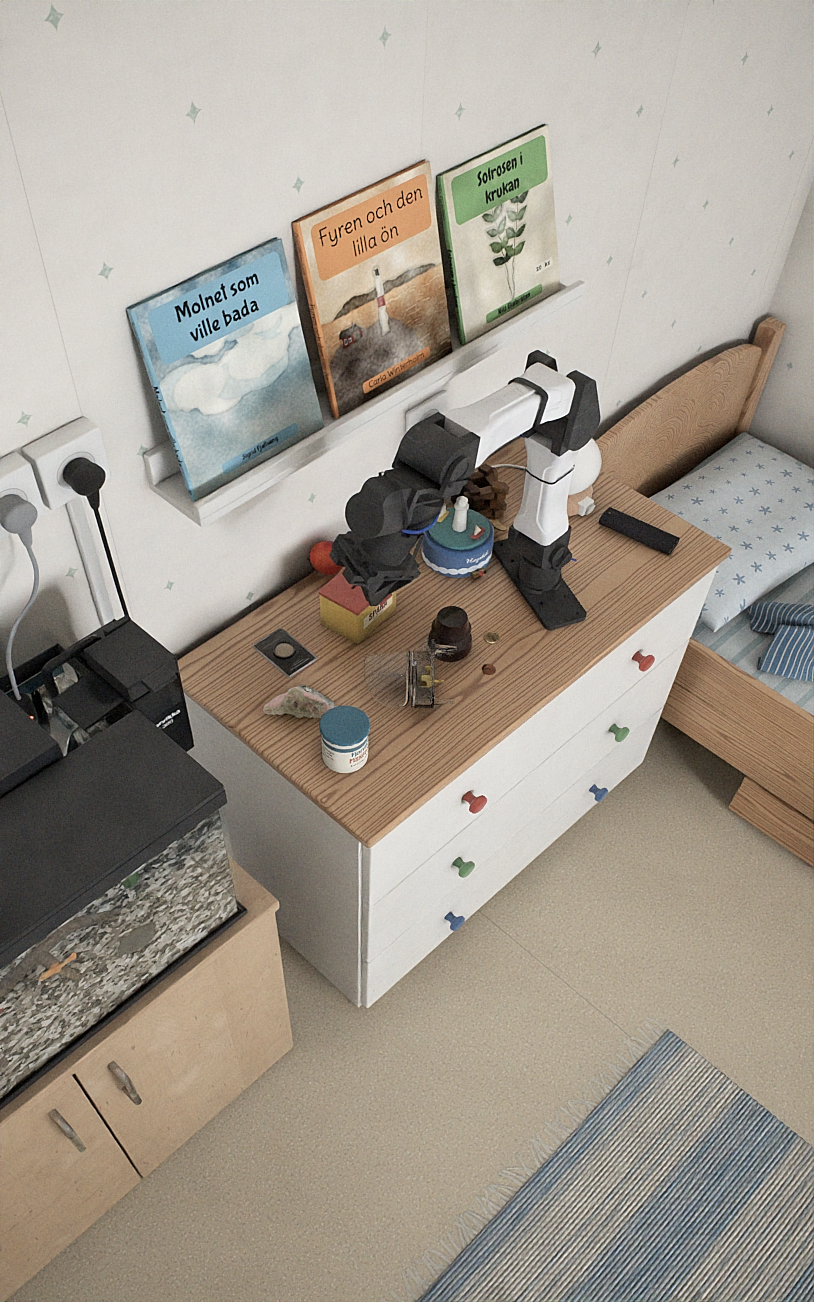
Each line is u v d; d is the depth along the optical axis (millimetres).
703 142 1938
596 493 1999
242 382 1423
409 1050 2156
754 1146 2060
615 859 2418
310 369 1489
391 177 1448
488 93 1483
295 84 1253
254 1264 1926
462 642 1738
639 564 1896
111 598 1573
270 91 1235
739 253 2301
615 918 2334
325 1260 1933
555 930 2315
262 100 1235
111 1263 1922
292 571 1856
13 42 1006
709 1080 2131
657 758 2579
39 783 1287
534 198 1640
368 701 1708
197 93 1172
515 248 1657
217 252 1323
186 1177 2008
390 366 1585
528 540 1739
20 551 1395
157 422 1425
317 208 1393
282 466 1488
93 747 1318
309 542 1838
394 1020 2192
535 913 2337
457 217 1555
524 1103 2101
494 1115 2087
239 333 1388
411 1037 2172
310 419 1528
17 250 1137
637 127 1771
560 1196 2000
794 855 2435
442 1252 1944
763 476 2545
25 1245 1734
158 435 1441
